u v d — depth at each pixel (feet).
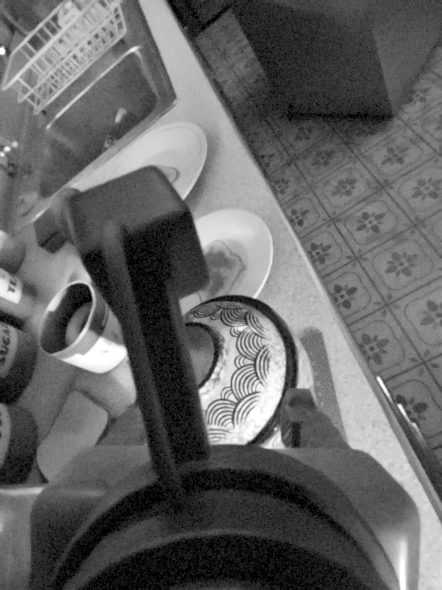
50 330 1.711
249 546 0.178
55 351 1.664
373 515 0.264
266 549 0.178
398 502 0.269
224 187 1.854
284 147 6.286
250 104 7.321
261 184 1.727
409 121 5.194
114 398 1.631
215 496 0.217
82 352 1.542
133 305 0.203
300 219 5.454
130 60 3.415
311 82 5.628
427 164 4.765
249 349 0.922
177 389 0.250
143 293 0.267
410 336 4.000
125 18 3.911
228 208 1.673
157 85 2.735
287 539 0.180
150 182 0.269
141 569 0.178
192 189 1.982
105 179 2.397
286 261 1.468
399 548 0.260
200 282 0.290
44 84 4.378
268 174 2.810
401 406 1.834
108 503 0.232
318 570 0.178
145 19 3.499
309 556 0.178
